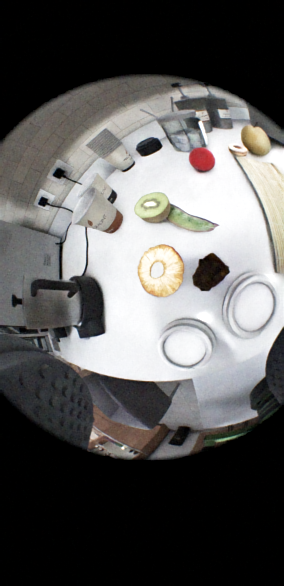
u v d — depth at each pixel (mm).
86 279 221
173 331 127
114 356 191
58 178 232
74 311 169
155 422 261
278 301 64
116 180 296
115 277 216
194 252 148
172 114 73
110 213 197
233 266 117
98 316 205
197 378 173
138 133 202
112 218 206
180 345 124
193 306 137
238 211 117
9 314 129
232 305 97
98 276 246
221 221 131
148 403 445
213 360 104
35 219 319
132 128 180
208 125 109
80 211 202
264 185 80
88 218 168
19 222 263
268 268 88
